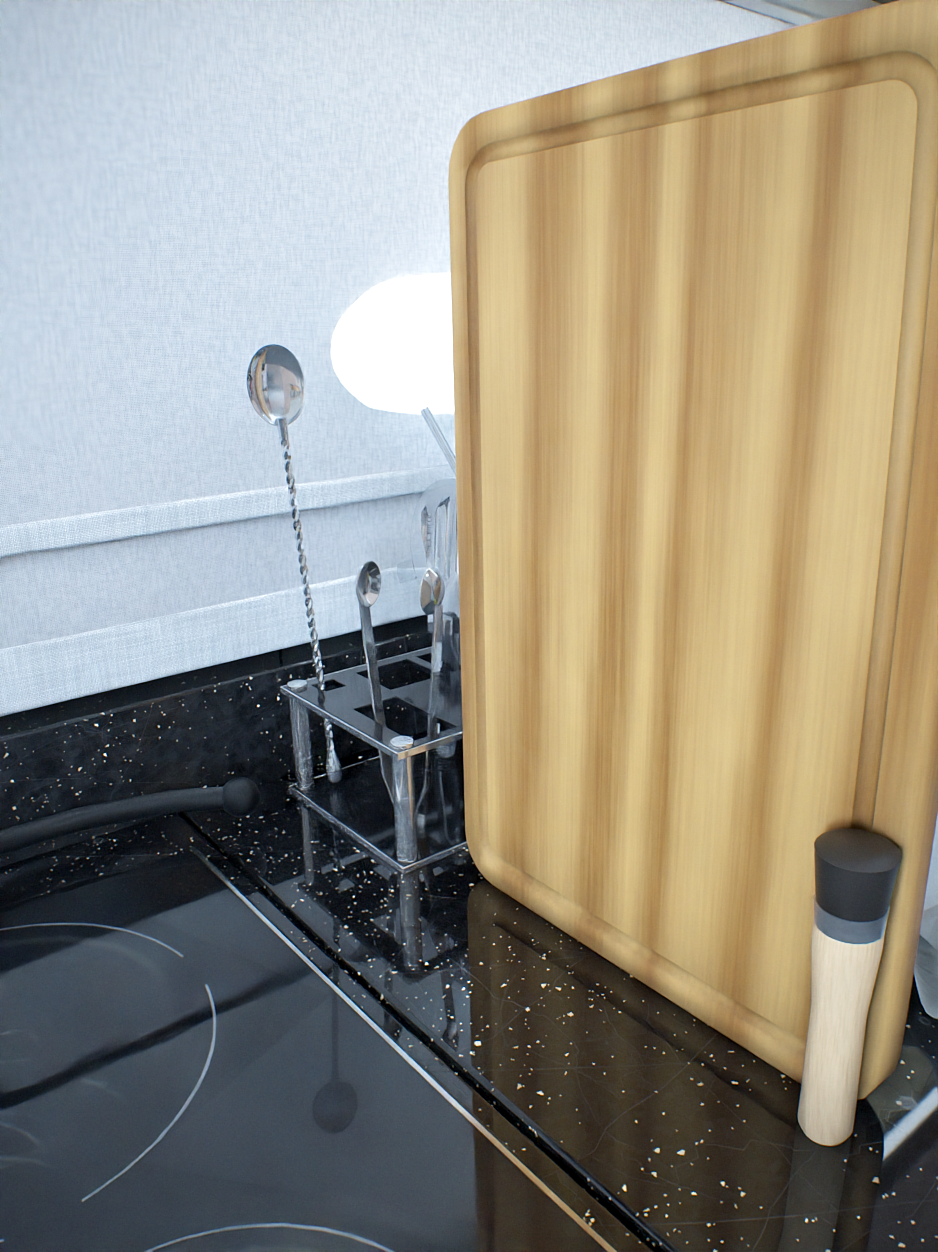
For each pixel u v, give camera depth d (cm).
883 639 28.2
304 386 49.4
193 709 53.8
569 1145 31.6
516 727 42.7
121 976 39.8
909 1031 36.1
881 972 30.1
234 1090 33.6
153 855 50.1
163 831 52.5
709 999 36.5
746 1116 32.5
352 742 61.1
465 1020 37.6
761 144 27.8
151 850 50.6
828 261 26.9
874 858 27.7
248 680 55.6
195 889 46.1
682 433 32.3
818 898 29.0
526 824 43.5
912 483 26.3
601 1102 33.4
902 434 26.5
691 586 33.3
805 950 32.4
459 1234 27.9
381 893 46.4
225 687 54.7
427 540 60.2
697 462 32.0
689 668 34.1
